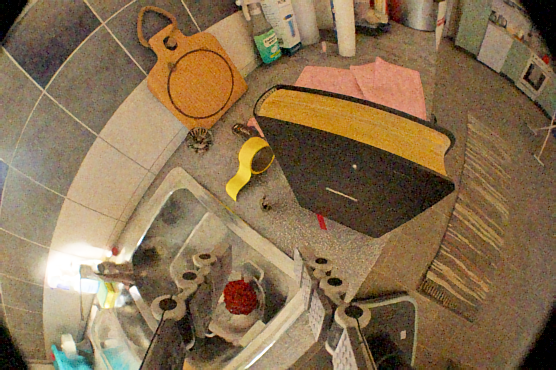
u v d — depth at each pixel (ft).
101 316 1.164
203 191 1.373
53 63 0.392
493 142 2.993
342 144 0.370
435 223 3.111
